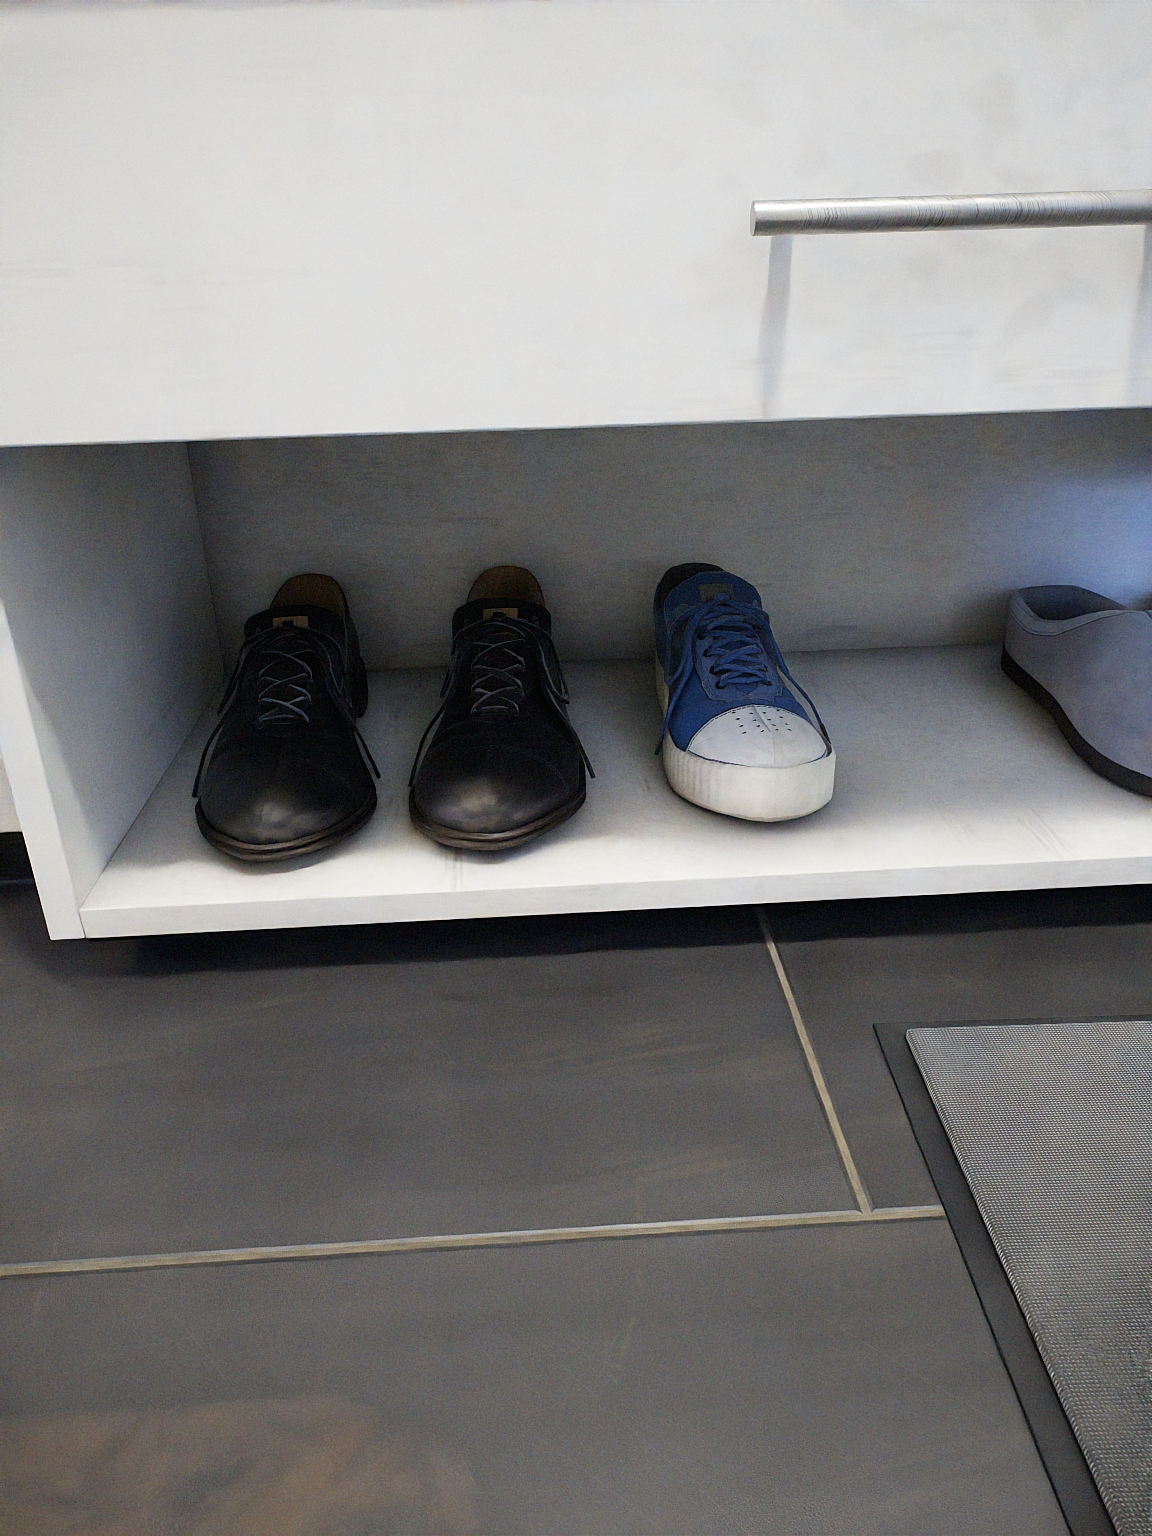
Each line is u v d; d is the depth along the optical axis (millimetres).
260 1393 405
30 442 486
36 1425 396
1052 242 476
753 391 494
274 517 862
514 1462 380
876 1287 438
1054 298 485
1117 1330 409
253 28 430
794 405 498
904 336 488
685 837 657
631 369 488
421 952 645
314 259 463
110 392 480
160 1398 404
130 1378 411
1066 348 494
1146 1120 501
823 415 500
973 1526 358
